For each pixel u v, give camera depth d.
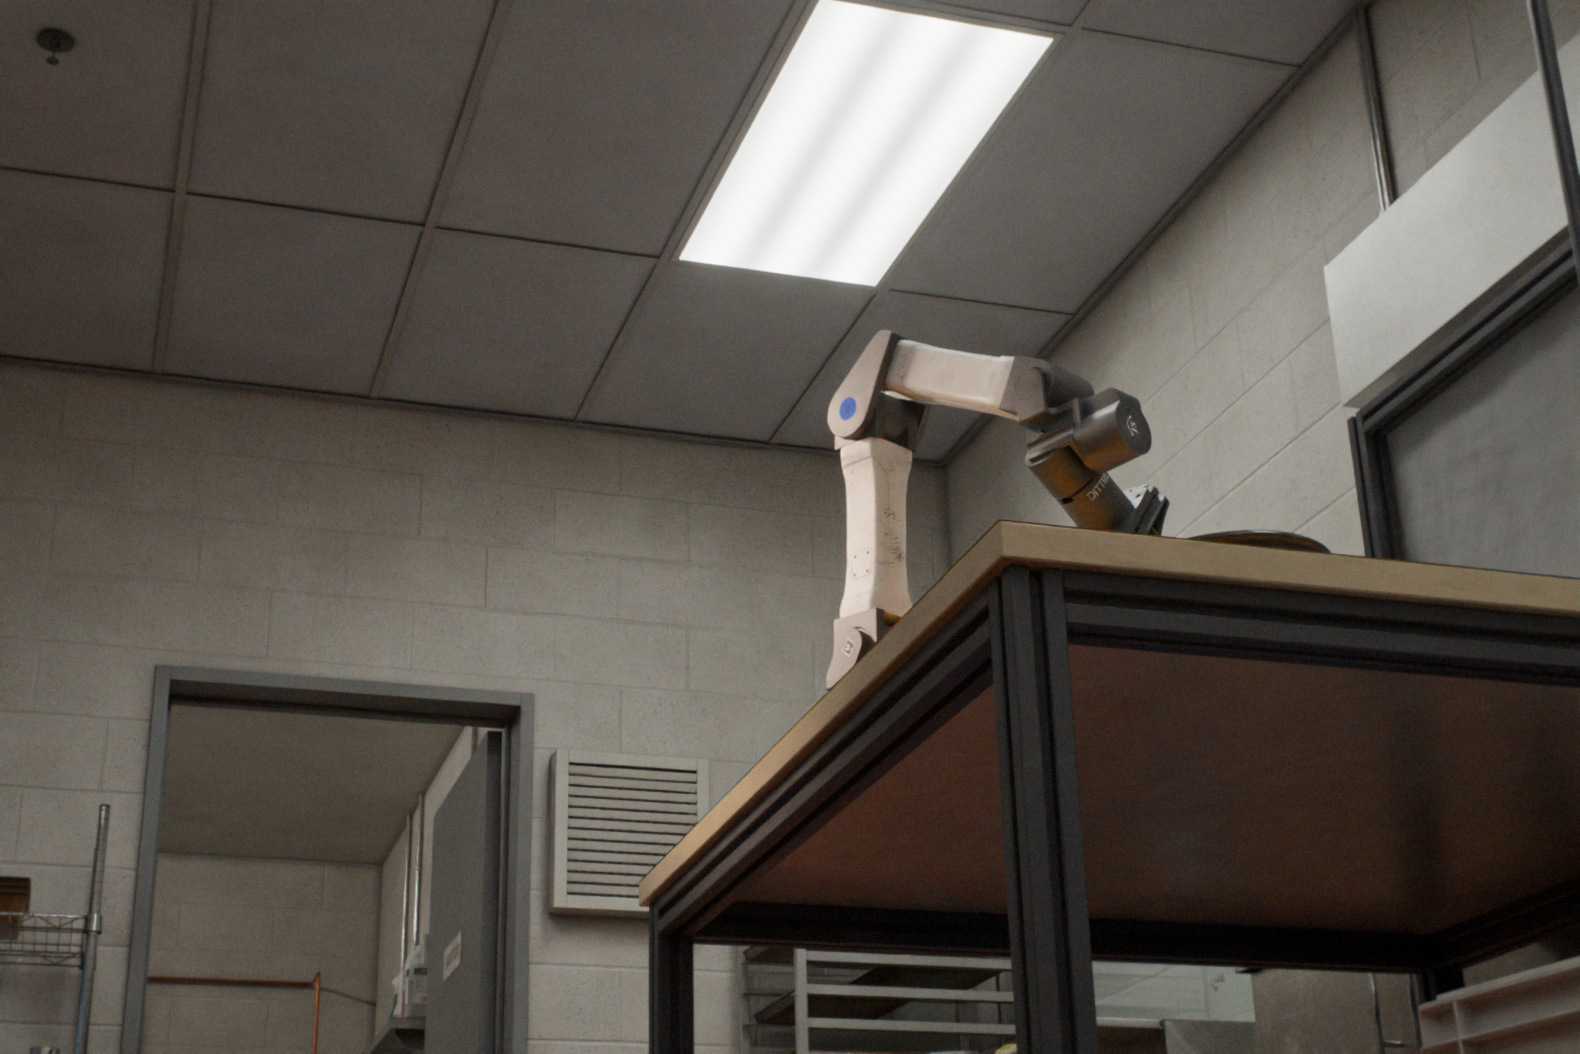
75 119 5.099
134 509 6.128
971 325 6.125
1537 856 2.567
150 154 5.241
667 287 5.890
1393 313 4.101
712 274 5.831
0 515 6.008
